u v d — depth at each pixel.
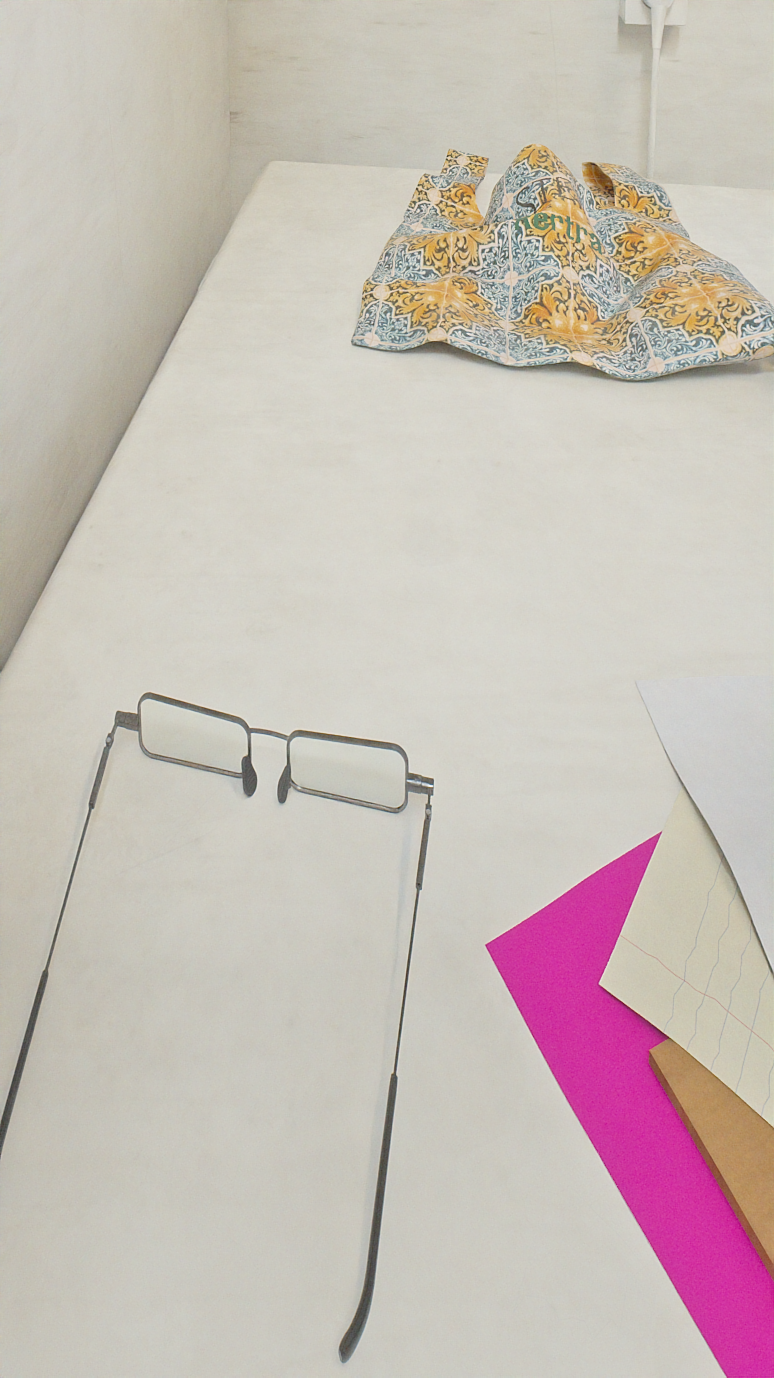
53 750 0.428
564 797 0.403
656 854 0.380
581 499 0.570
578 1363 0.265
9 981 0.346
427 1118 0.309
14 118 0.624
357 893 0.370
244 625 0.490
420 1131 0.306
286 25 1.181
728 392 0.664
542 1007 0.335
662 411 0.647
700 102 1.092
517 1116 0.309
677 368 0.668
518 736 0.429
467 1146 0.303
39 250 0.665
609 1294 0.276
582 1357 0.266
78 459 0.741
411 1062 0.322
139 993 0.342
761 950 0.345
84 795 0.409
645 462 0.599
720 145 1.095
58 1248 0.285
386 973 0.346
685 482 0.581
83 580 0.521
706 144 1.098
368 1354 0.266
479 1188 0.295
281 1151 0.303
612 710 0.440
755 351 0.663
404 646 0.476
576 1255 0.282
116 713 0.424
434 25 1.143
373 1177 0.297
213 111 1.134
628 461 0.600
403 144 1.174
